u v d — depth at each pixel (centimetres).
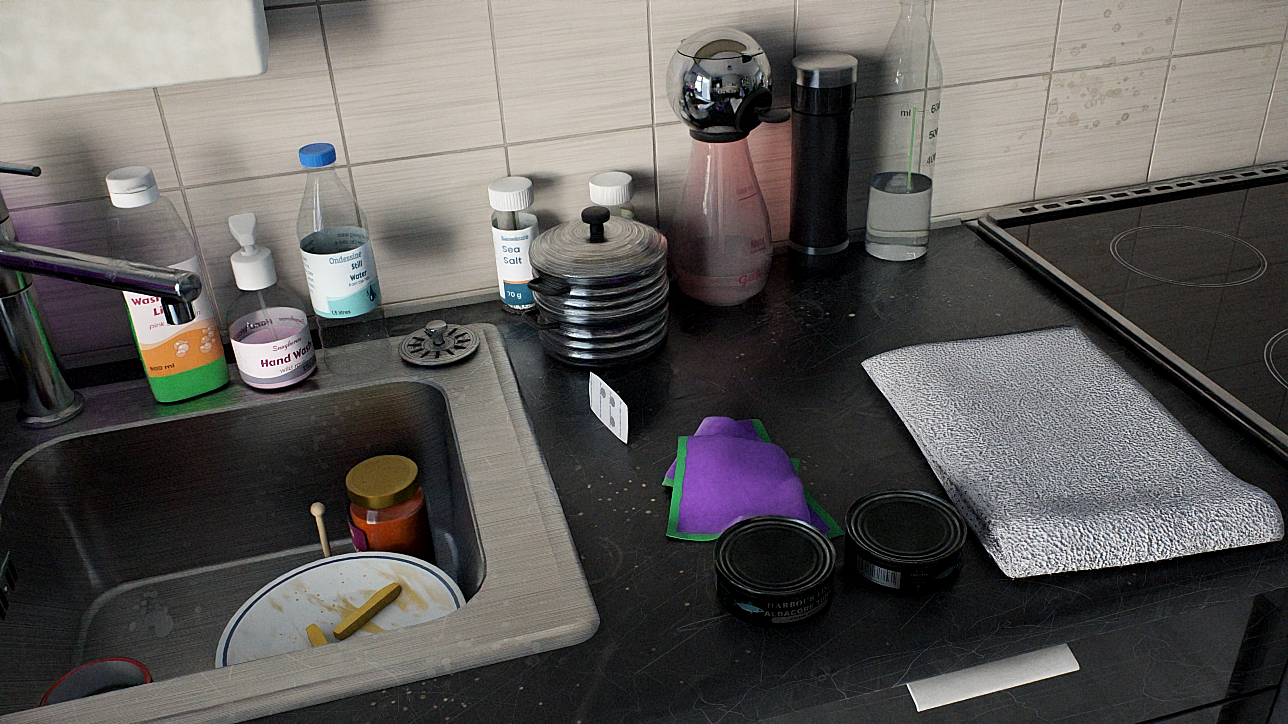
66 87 88.5
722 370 106.6
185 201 107.9
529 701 72.3
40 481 100.3
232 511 108.6
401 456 105.3
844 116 114.2
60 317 109.9
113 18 86.8
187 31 88.7
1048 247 123.1
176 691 74.0
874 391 102.3
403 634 77.7
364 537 102.3
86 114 101.7
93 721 72.1
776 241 128.0
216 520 108.6
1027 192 134.1
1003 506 83.7
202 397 105.7
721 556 79.1
